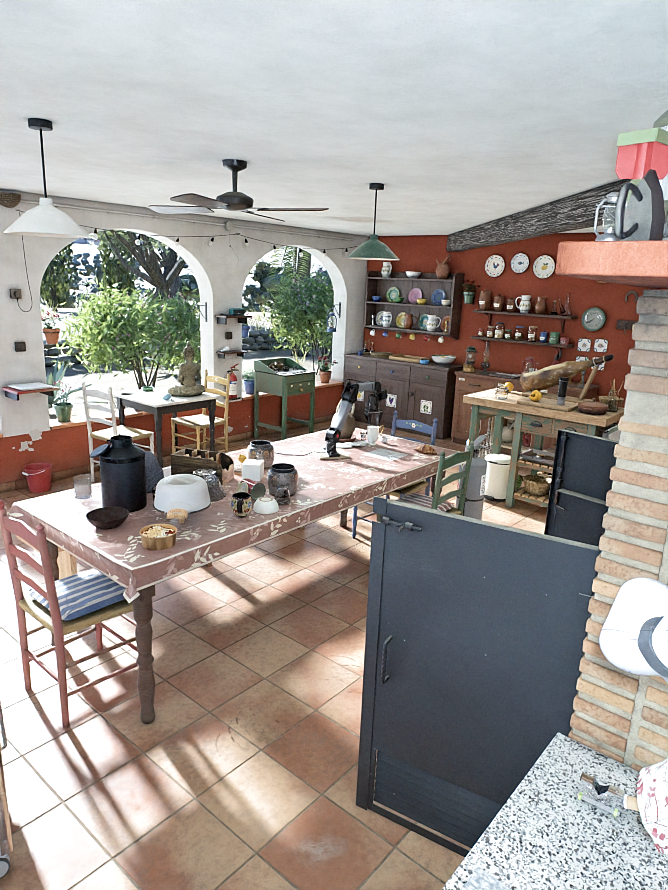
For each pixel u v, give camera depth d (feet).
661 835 2.929
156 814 7.080
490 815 5.266
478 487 14.533
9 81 6.532
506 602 4.771
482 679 5.011
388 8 4.437
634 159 3.485
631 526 3.740
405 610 5.253
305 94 6.587
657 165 3.478
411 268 25.731
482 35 4.849
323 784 7.595
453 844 5.491
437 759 5.394
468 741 5.197
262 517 9.356
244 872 6.431
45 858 6.496
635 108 6.613
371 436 13.695
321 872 6.464
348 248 25.997
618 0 4.172
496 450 19.073
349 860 6.611
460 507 12.811
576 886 3.178
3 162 11.604
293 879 6.377
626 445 3.702
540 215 14.594
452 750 5.296
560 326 22.167
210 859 6.559
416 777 5.603
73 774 7.594
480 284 23.872
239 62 5.681
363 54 5.357
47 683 9.244
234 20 4.751
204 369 22.140
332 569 13.255
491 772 5.144
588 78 5.735
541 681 4.755
